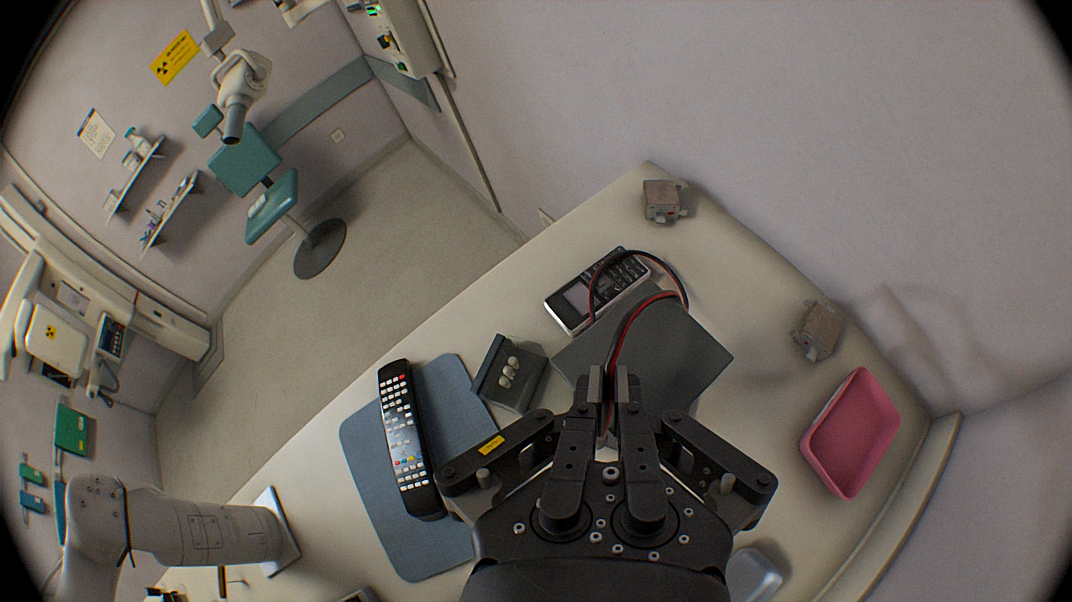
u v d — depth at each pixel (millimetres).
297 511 335
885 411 248
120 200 742
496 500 112
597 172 633
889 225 205
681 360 219
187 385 1713
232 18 744
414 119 1694
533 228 1290
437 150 1774
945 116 93
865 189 210
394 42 660
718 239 399
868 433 254
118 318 911
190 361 1819
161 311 1345
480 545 84
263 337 1686
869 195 210
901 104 125
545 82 533
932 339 202
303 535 318
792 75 201
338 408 393
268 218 1363
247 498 351
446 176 1914
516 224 1468
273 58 1123
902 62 100
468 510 103
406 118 1874
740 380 322
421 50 709
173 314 1471
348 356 1489
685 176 438
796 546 230
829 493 244
